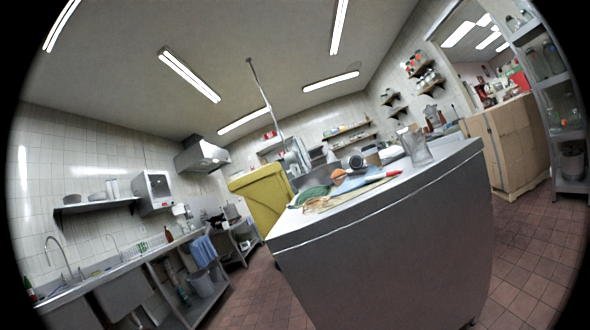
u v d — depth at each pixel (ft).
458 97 4.833
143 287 2.395
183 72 4.290
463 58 10.870
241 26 3.742
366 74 10.144
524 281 0.760
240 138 13.366
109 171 3.668
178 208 6.604
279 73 7.221
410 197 1.024
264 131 13.265
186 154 7.805
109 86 2.616
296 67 7.207
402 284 1.035
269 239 1.073
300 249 1.064
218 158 9.241
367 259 1.045
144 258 2.752
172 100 5.404
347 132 12.969
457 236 1.005
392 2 3.661
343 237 1.050
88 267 1.782
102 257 2.441
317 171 2.419
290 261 1.069
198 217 8.365
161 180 5.813
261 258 8.643
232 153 13.419
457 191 1.001
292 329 2.982
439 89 5.701
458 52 9.476
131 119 4.667
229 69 5.538
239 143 13.377
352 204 1.053
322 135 13.065
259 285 5.679
